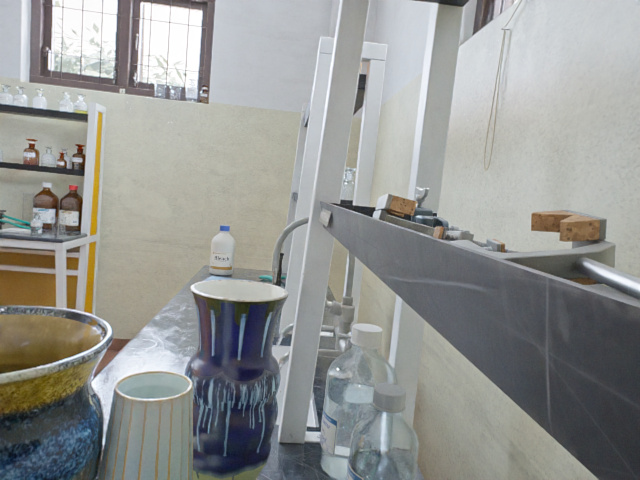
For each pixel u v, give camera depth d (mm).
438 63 722
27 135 3177
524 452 973
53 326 476
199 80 3370
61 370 359
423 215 634
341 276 3371
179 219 3306
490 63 1305
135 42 3313
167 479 432
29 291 3013
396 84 2416
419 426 1612
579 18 923
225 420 589
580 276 300
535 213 363
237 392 585
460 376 1313
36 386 350
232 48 3216
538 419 122
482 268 145
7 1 3087
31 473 352
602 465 98
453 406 1344
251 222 3345
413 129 2018
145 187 3266
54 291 3293
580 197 865
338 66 711
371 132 1291
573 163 895
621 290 258
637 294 245
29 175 3203
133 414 421
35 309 483
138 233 3295
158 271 3332
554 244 930
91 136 2972
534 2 1100
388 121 2523
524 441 976
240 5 3192
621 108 784
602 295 91
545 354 114
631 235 735
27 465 351
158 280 3338
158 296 3350
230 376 588
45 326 477
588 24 893
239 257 3364
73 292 3034
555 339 109
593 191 831
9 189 3203
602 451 97
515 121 1132
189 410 450
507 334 133
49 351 470
